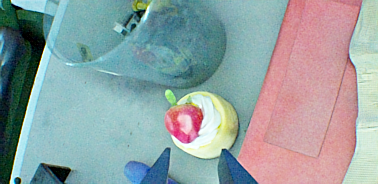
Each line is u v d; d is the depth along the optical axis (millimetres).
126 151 572
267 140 413
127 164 535
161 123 554
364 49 358
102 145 595
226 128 471
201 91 534
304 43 415
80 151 614
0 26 826
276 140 409
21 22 867
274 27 503
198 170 512
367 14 383
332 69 395
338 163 374
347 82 386
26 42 855
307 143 392
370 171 351
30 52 858
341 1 405
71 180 612
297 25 424
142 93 580
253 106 495
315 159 386
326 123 387
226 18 540
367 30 378
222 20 542
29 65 876
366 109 363
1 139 808
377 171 347
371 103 363
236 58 520
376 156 348
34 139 674
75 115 635
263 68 499
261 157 414
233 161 133
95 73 633
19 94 845
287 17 432
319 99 396
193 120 462
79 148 617
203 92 491
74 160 617
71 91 651
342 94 386
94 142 604
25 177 668
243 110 501
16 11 868
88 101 628
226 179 133
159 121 556
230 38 531
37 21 857
